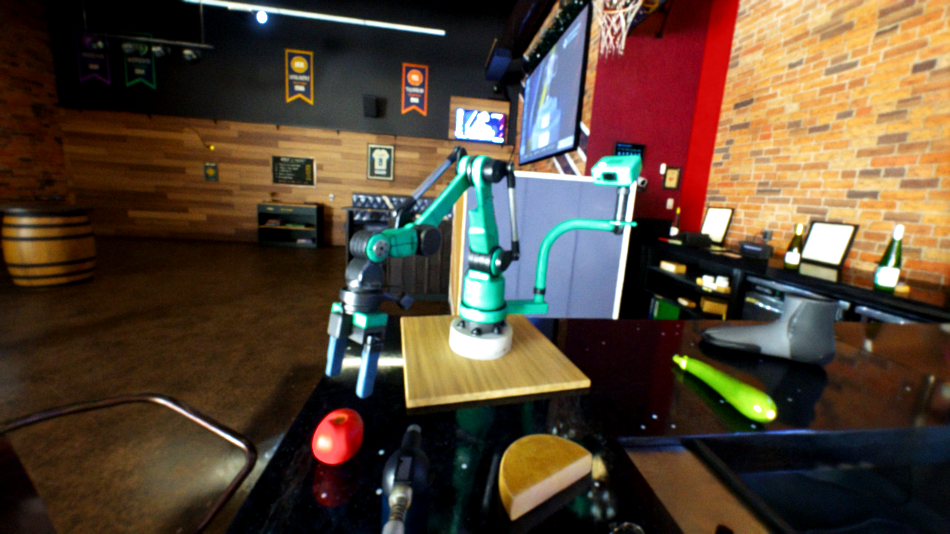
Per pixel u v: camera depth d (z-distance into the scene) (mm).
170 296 3644
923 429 570
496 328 695
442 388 564
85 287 3741
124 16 6142
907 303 1517
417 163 7222
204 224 6872
